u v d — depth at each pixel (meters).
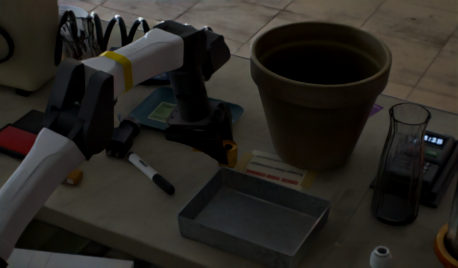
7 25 1.735
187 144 1.595
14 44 1.754
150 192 1.566
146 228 1.483
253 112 1.793
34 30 1.744
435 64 3.931
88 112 1.304
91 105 1.301
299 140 1.568
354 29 1.642
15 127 1.713
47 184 1.305
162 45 1.419
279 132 1.588
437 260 1.428
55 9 1.800
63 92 1.330
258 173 1.617
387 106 1.821
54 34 1.819
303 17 4.304
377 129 1.748
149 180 1.595
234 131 1.734
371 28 4.216
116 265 1.435
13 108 1.791
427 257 1.434
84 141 1.309
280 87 1.493
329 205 1.471
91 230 1.502
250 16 4.303
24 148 1.649
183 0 4.442
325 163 1.606
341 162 1.626
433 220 1.513
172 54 1.438
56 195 1.554
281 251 1.372
